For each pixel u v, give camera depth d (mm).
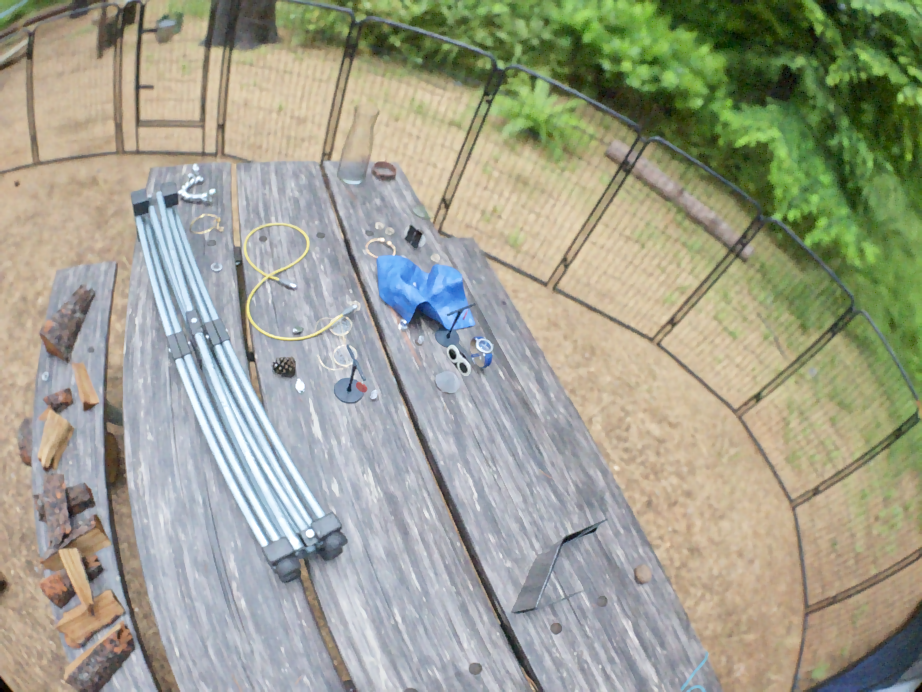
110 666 420
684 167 4128
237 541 508
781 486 1964
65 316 826
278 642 435
